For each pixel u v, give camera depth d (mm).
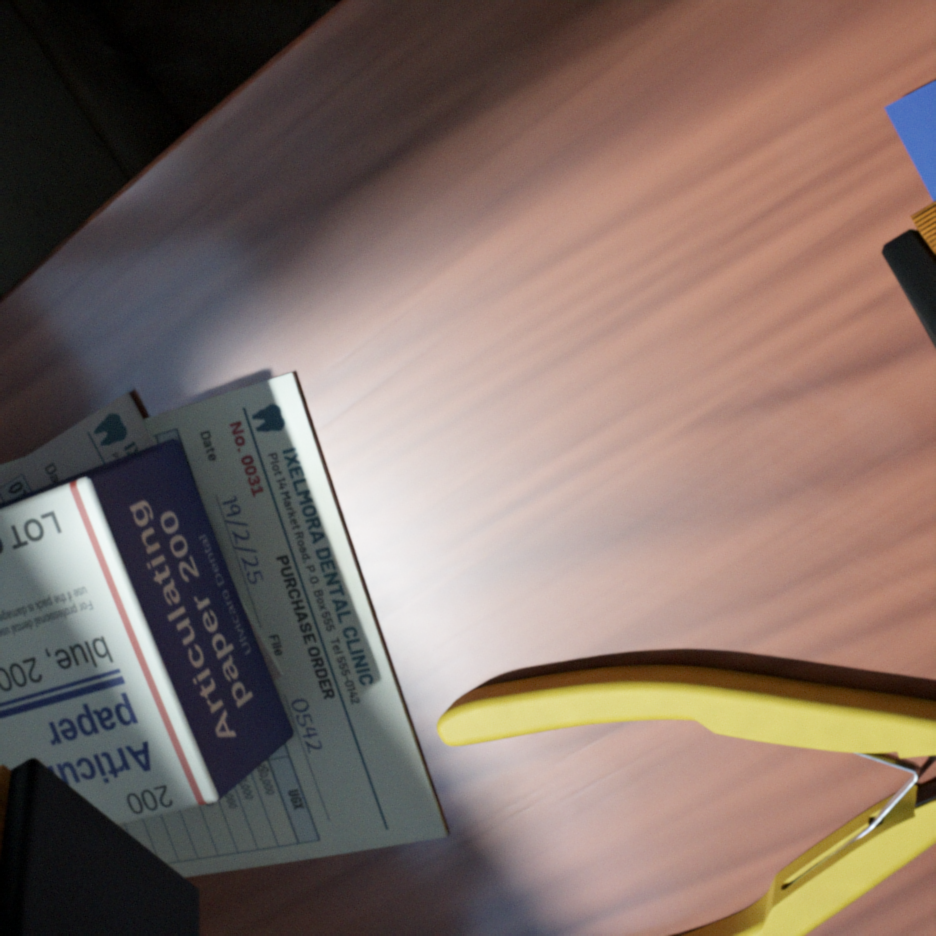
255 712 347
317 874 369
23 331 363
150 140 1101
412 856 359
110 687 327
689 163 308
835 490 313
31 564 327
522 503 334
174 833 378
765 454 316
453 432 335
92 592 323
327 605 351
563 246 320
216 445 352
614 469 326
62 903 79
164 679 322
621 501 327
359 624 350
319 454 345
